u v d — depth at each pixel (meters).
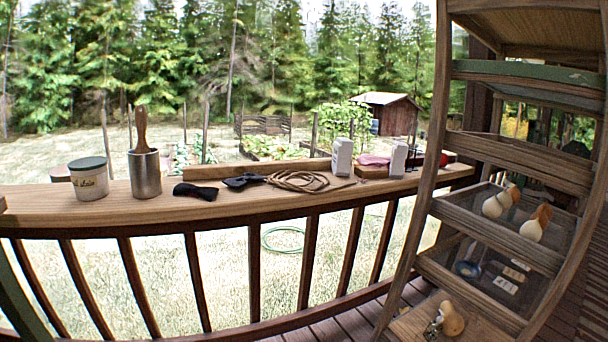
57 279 1.799
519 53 0.724
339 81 17.508
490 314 0.493
